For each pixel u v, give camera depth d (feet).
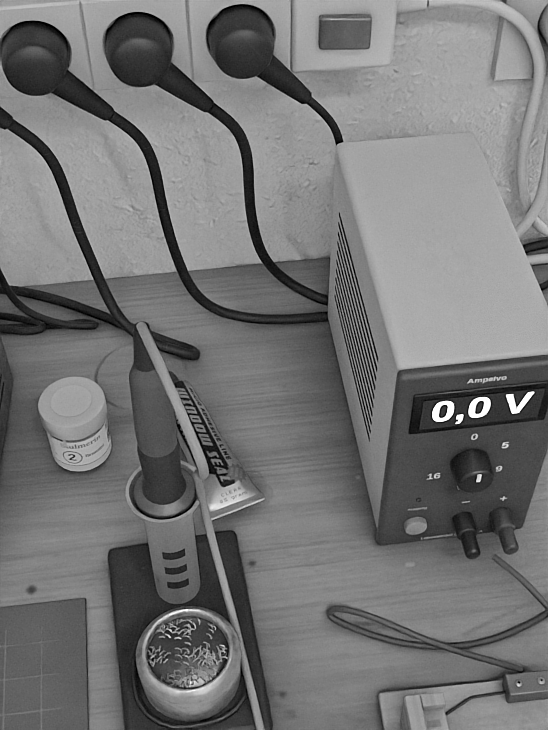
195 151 2.331
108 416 2.280
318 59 2.035
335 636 1.936
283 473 2.178
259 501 2.094
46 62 1.881
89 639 1.934
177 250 2.280
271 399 2.309
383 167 2.021
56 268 2.532
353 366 2.132
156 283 2.550
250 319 2.434
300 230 2.545
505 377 1.697
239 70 1.946
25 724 1.820
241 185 2.419
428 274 1.827
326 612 1.968
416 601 1.982
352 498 2.137
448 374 1.677
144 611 1.924
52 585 2.008
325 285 2.542
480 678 1.879
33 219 2.412
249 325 2.456
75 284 2.549
